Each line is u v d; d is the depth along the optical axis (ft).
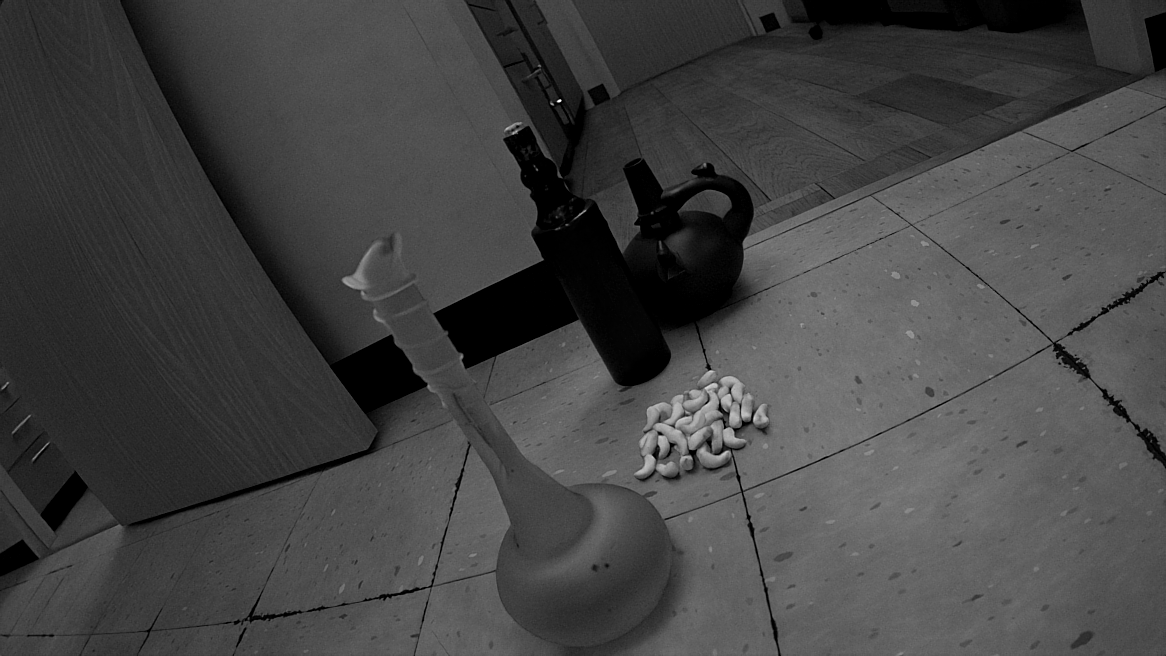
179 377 2.706
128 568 3.056
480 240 2.798
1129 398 0.976
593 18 10.319
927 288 1.789
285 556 2.300
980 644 0.811
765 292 2.304
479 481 2.145
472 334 3.020
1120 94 2.044
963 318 1.576
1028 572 0.861
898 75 4.007
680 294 2.213
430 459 2.455
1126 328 1.124
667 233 2.278
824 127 3.699
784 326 2.048
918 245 2.020
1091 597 0.717
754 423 1.671
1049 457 1.033
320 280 2.917
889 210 2.347
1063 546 0.847
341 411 2.656
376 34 2.345
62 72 1.876
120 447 3.169
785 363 1.873
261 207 2.734
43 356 2.887
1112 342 1.129
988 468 1.126
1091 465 0.935
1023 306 1.454
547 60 7.421
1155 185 1.417
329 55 2.385
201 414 2.819
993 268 1.670
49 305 2.634
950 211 2.087
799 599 1.143
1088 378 1.110
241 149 2.589
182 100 2.453
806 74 5.366
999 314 1.494
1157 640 0.539
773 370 1.875
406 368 3.130
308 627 1.802
